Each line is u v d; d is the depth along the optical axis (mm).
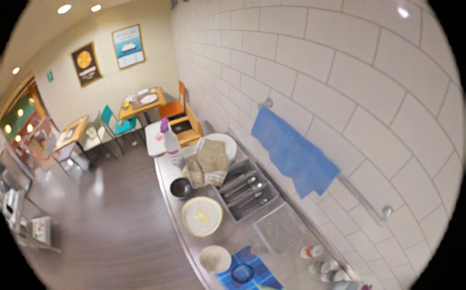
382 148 194
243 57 583
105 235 912
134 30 1373
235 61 649
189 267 885
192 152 815
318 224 453
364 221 242
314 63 312
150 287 616
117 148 1993
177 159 735
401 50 80
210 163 714
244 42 533
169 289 654
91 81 1383
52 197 880
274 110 538
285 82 437
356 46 183
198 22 842
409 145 117
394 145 160
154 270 787
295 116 451
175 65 2122
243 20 473
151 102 1646
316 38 269
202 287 728
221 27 629
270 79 495
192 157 769
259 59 502
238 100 761
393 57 108
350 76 232
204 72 1072
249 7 407
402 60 89
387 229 147
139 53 1648
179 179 672
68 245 506
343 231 324
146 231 1107
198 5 737
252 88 614
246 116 745
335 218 364
